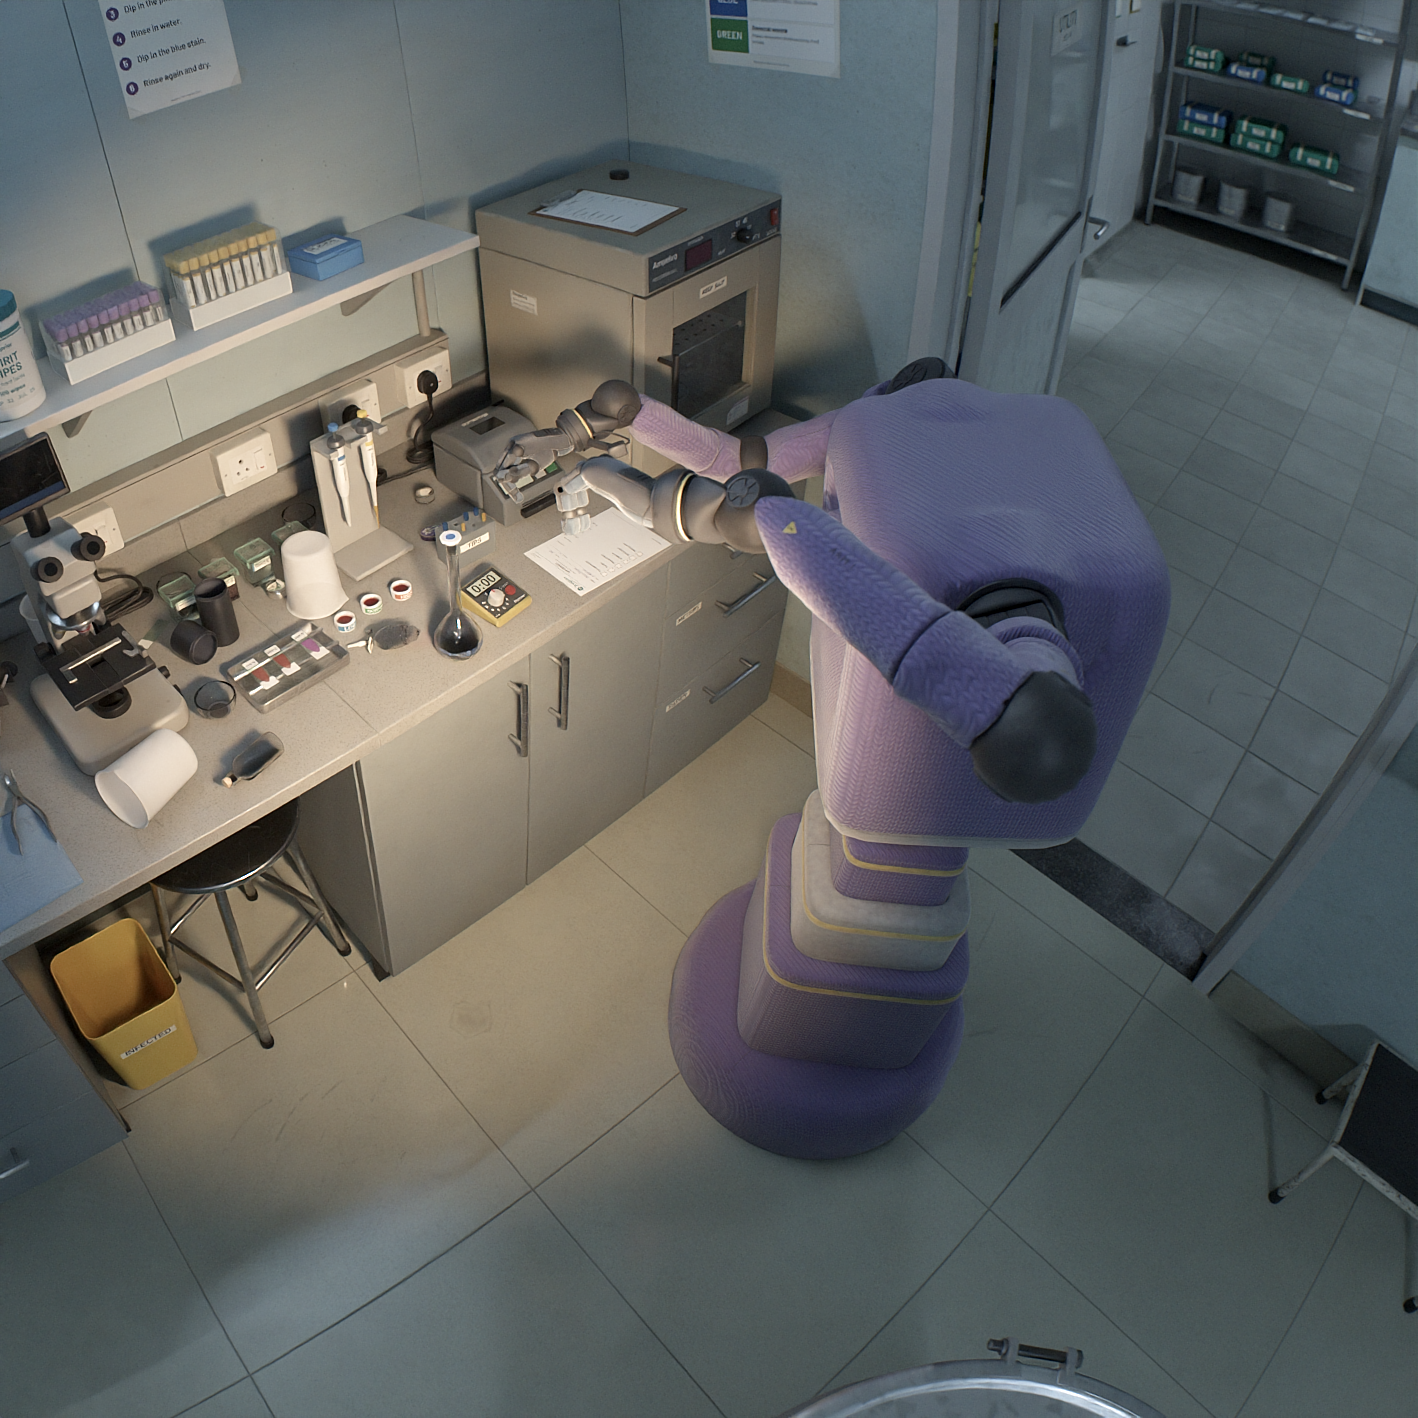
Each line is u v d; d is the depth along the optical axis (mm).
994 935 1577
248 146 1584
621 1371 1215
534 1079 1686
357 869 1726
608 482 835
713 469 1364
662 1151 1497
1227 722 1692
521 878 1902
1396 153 2298
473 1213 1510
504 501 1666
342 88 1609
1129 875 1540
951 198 1354
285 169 1633
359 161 1689
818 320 1720
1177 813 1589
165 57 1452
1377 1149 780
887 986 1211
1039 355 1942
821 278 1670
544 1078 1681
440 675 1454
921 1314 1107
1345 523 1957
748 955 1502
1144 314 3123
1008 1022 1431
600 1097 1617
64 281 1550
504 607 1510
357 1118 1718
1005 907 1612
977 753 545
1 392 1388
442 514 1778
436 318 1926
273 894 2200
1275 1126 1029
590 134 1898
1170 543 2180
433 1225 1511
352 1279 1467
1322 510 2032
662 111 1831
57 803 1430
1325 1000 1025
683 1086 1582
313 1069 1825
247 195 1624
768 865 1459
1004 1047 1398
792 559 678
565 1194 1490
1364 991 948
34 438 1305
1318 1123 985
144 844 1330
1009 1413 517
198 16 1443
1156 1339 889
